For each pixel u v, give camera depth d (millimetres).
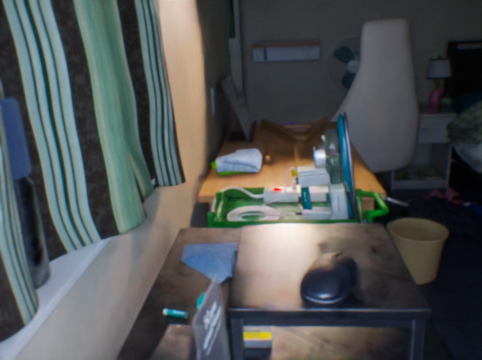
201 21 1743
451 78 3618
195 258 972
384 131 2670
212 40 2028
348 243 755
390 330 729
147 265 973
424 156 3873
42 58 643
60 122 671
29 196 570
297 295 614
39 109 654
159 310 815
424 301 586
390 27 2525
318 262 629
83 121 686
